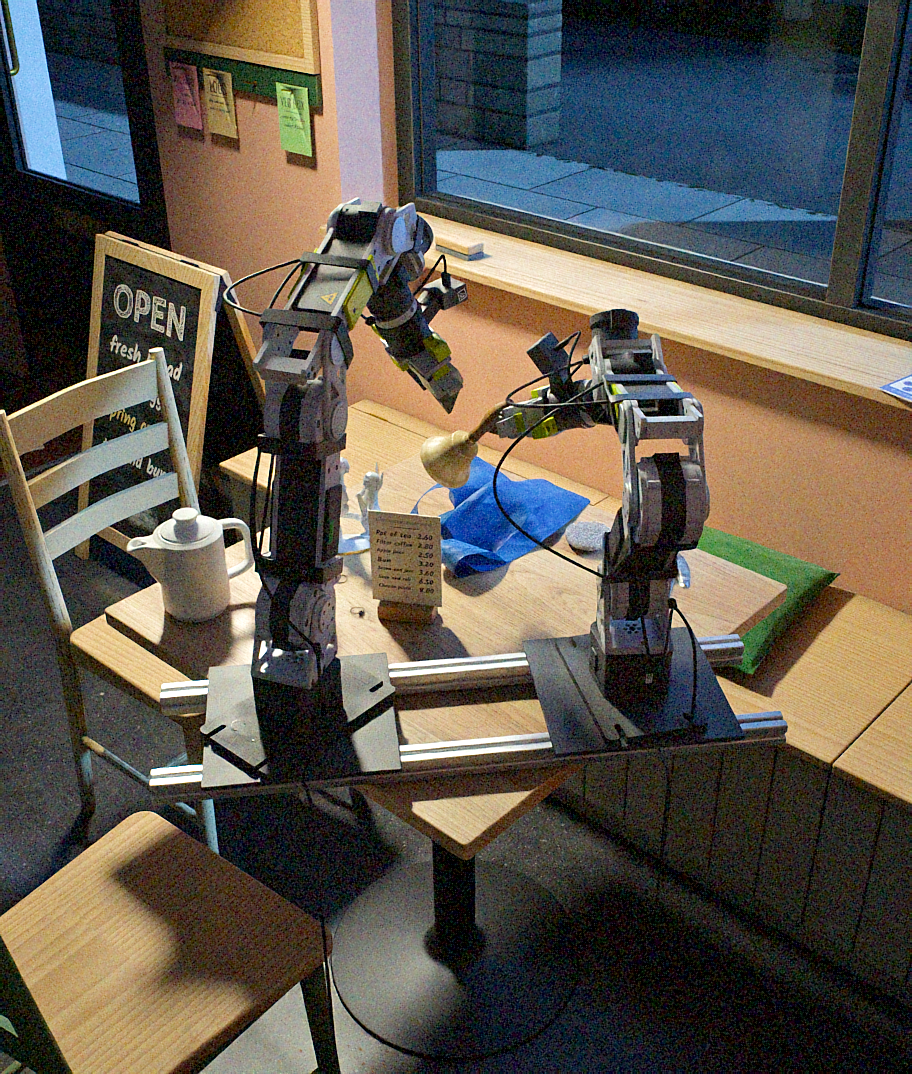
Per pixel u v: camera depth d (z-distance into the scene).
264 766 1.429
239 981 1.585
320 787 1.460
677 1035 2.036
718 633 1.721
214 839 2.196
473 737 1.540
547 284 2.531
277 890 2.313
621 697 1.516
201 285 2.810
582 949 2.188
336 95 2.754
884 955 2.035
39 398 4.177
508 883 2.306
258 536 1.958
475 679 1.619
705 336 2.285
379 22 2.774
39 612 3.102
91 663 2.205
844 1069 1.979
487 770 1.480
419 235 1.508
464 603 1.791
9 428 2.089
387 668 1.601
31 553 2.177
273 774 1.419
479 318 2.718
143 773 2.591
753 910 2.240
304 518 1.418
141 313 2.977
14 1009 1.243
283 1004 2.096
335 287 1.381
